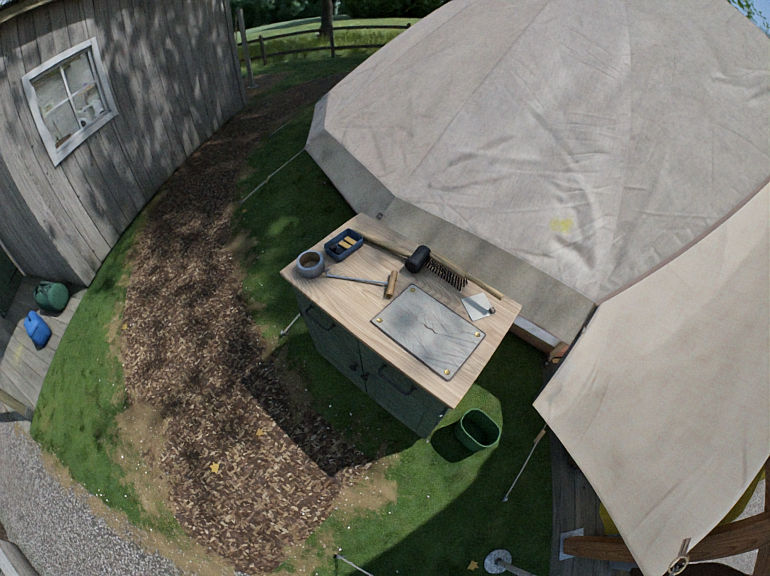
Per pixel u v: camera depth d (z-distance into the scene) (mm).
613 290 1121
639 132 1082
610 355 1038
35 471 832
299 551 994
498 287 1406
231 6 36389
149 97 2396
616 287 1111
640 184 1074
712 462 307
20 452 858
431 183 1592
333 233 1203
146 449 1231
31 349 1506
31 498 653
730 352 482
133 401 1412
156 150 2766
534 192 1370
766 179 448
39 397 1248
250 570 892
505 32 1496
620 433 725
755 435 216
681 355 700
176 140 3086
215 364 1627
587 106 1252
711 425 397
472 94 1528
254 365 1635
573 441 920
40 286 1619
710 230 733
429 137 1642
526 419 1397
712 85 649
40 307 1699
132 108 2196
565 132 1314
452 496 1181
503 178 1442
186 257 2207
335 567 952
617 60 1141
